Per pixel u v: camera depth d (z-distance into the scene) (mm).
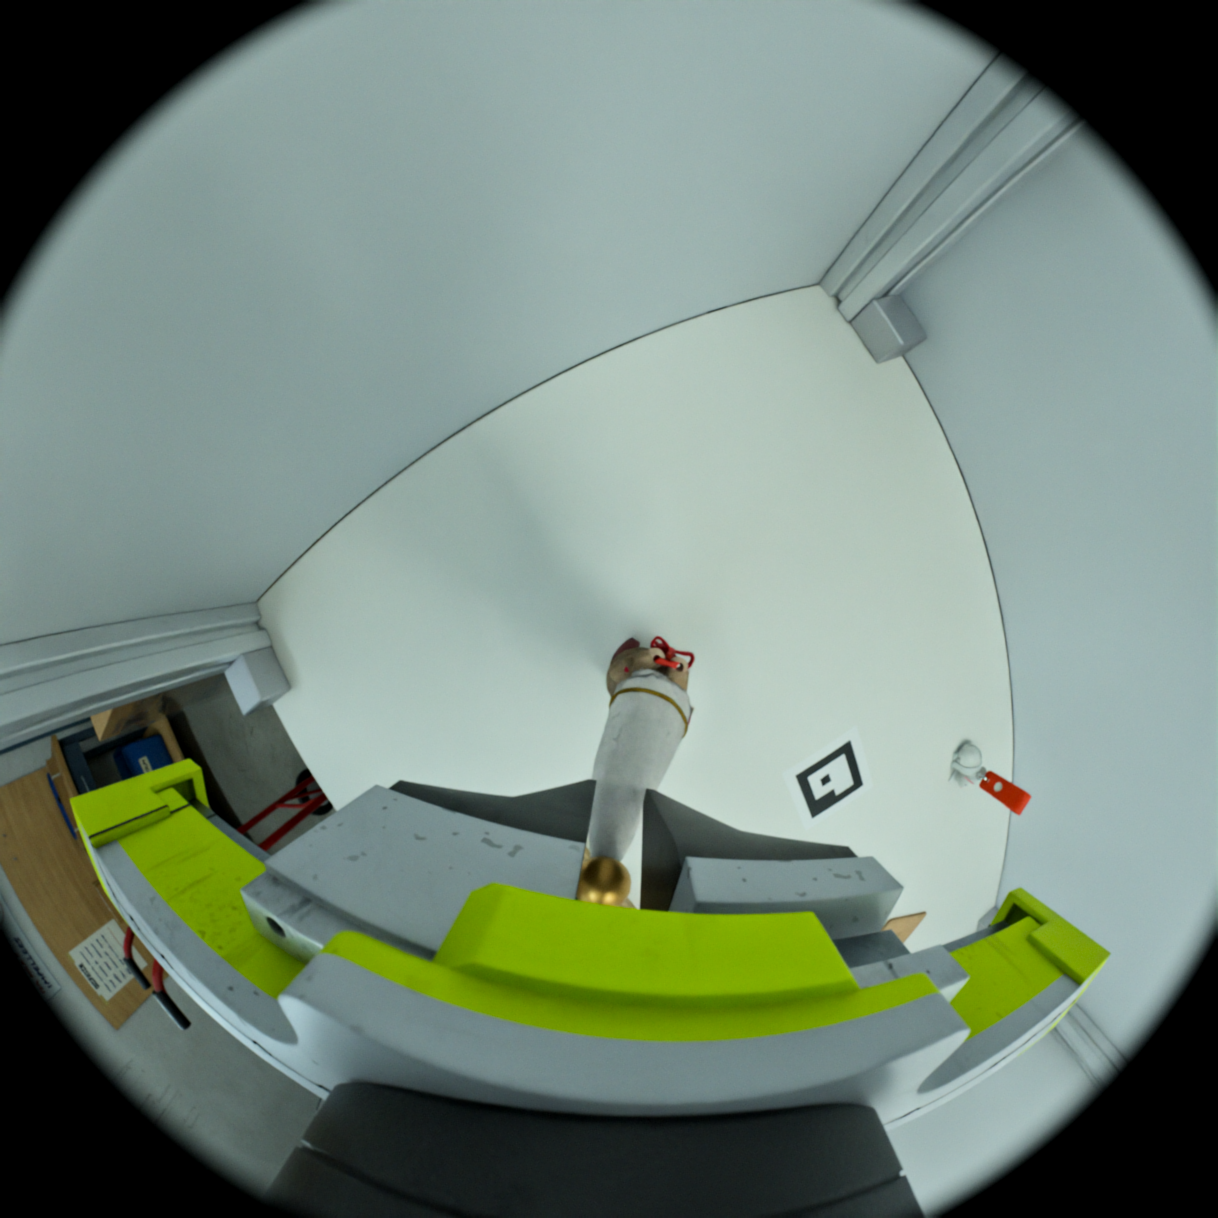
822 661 232
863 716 237
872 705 236
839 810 246
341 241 58
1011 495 173
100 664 84
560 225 96
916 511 219
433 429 198
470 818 53
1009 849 253
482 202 72
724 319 206
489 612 230
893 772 242
